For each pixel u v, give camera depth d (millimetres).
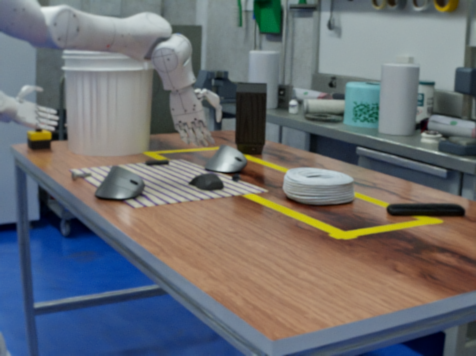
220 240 1363
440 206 1605
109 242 1503
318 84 3765
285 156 2272
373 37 3409
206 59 4940
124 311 3026
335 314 1030
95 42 1451
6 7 1227
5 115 1981
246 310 1032
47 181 1896
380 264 1259
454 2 2892
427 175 2295
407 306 1068
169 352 2665
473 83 2148
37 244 3869
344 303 1073
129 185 1638
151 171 1957
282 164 2138
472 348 2330
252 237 1391
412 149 2297
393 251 1336
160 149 2317
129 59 2115
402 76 2469
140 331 2835
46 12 1348
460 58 2950
